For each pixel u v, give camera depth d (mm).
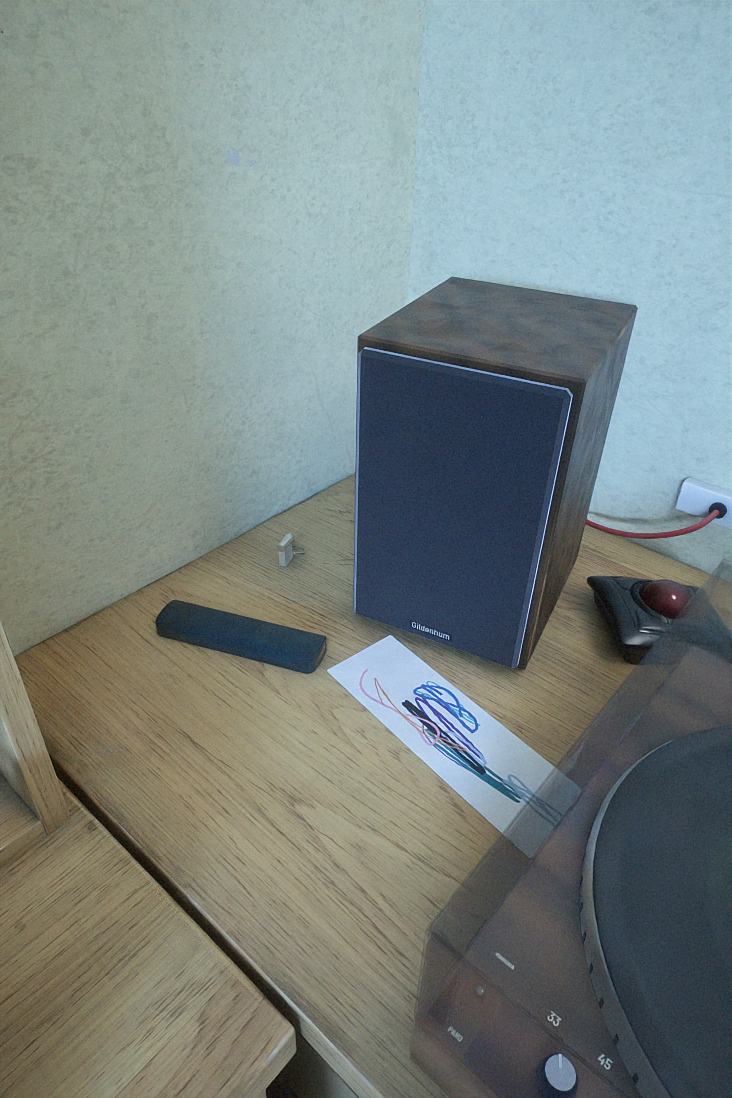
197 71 560
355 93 685
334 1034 403
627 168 649
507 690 616
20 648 647
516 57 671
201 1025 405
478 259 784
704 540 753
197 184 597
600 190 672
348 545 784
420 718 588
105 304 578
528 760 557
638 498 781
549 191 703
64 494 618
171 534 729
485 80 698
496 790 534
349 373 841
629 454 766
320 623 679
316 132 668
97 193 538
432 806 522
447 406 517
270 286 699
